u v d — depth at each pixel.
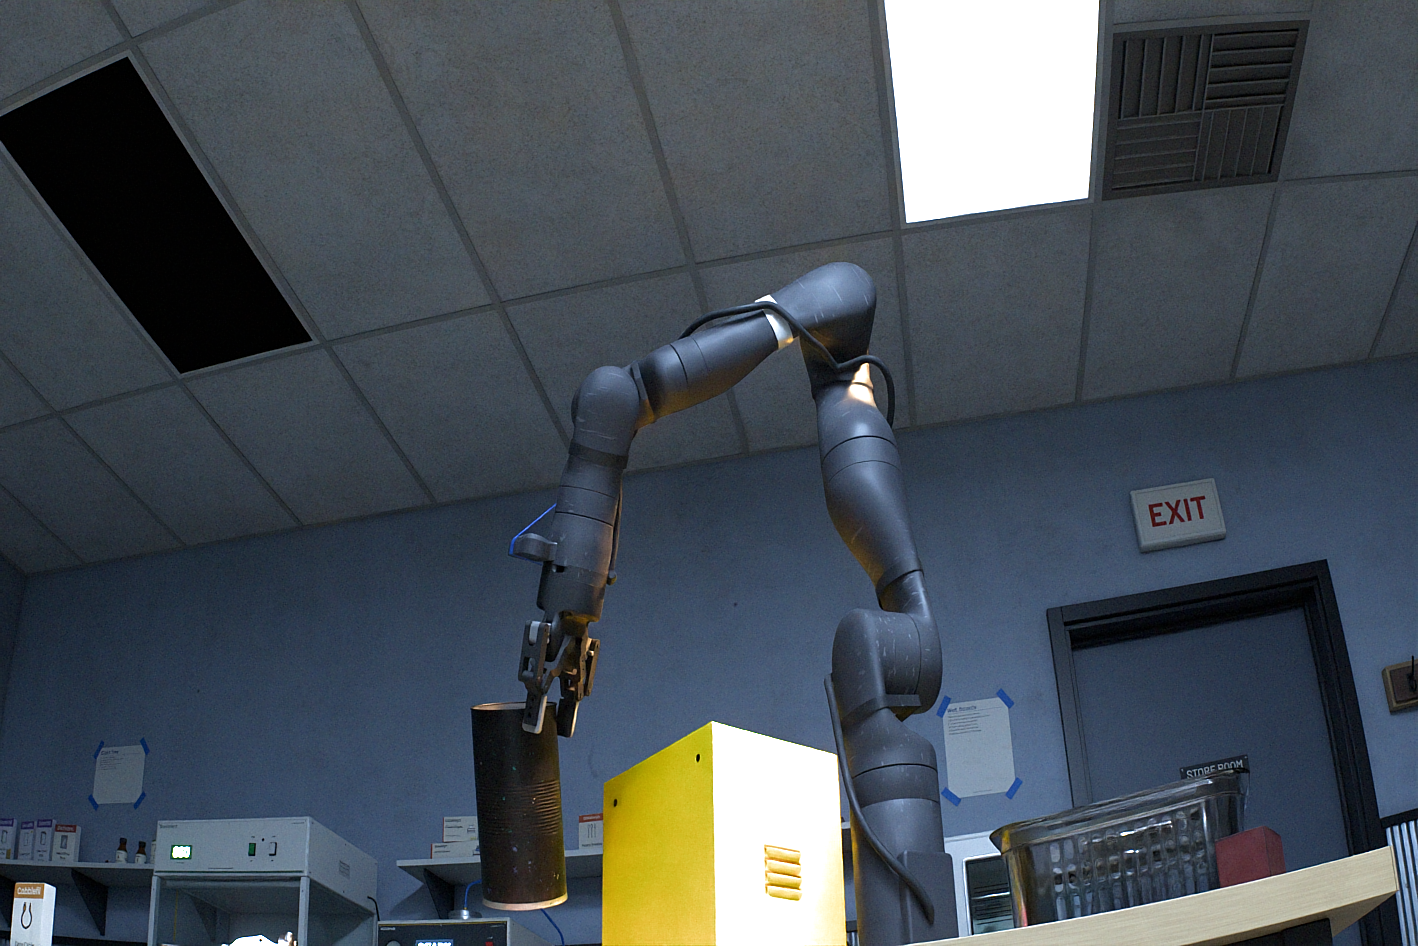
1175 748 3.566
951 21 2.691
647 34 2.709
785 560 4.027
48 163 2.818
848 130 2.991
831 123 2.969
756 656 3.900
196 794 4.098
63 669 4.487
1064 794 3.485
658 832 1.402
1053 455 3.984
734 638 3.944
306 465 4.151
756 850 1.333
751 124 2.965
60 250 3.109
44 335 3.419
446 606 4.223
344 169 2.994
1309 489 3.714
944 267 3.444
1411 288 3.509
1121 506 3.849
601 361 3.753
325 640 4.268
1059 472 3.952
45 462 4.023
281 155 2.926
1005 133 2.997
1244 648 3.648
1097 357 3.825
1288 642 3.618
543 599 1.287
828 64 2.806
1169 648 3.712
